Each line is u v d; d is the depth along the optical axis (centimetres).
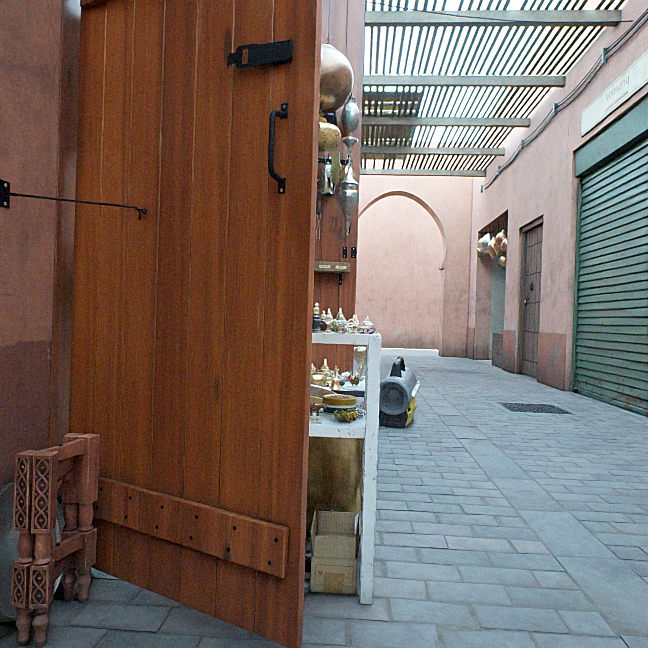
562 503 207.3
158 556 125.6
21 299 125.5
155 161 127.6
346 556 133.0
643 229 436.4
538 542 169.0
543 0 458.4
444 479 233.8
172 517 121.0
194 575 119.9
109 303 135.4
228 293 115.8
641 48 430.6
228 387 115.5
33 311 130.2
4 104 117.4
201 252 119.9
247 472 112.7
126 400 131.8
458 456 275.5
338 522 149.0
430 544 164.7
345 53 310.5
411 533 173.7
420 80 603.7
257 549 108.9
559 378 579.7
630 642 116.5
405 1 466.2
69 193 143.7
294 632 106.3
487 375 717.0
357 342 128.5
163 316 125.7
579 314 557.5
